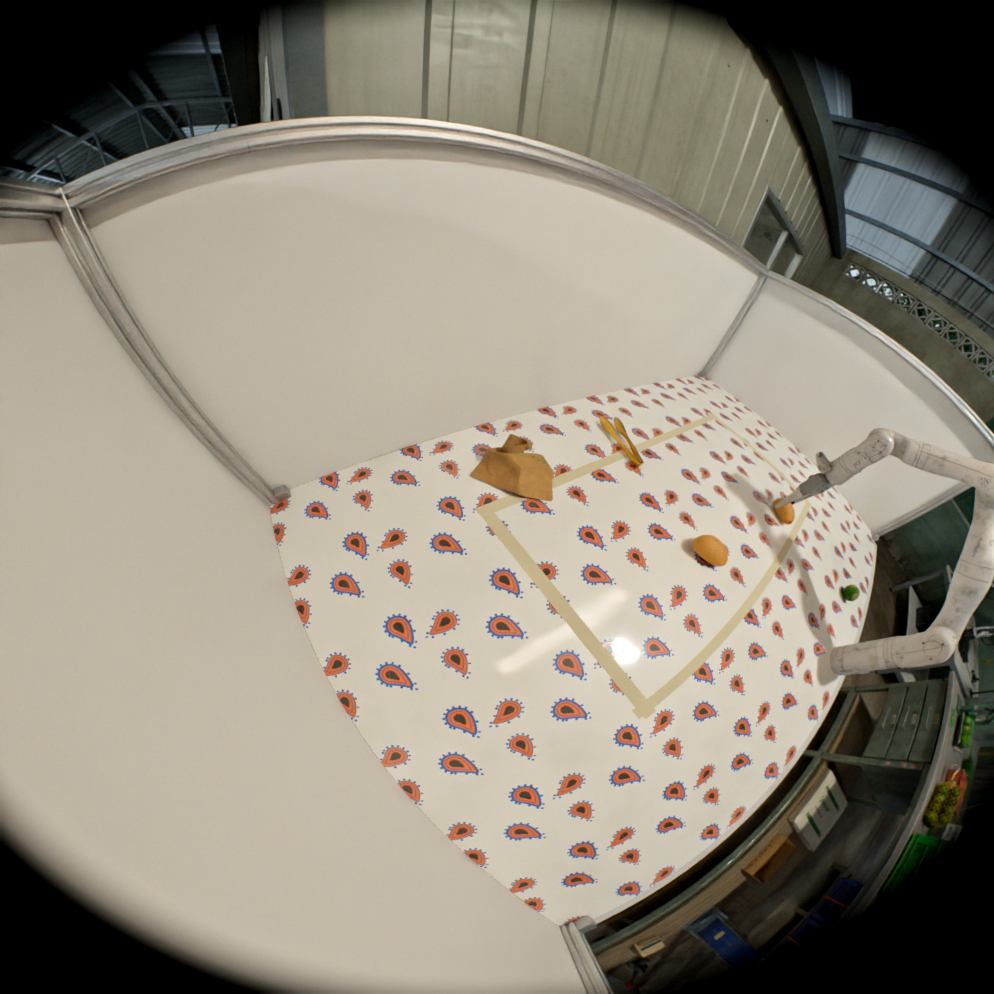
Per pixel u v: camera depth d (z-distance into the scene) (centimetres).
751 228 47.9
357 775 21.8
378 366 45.5
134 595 13.1
